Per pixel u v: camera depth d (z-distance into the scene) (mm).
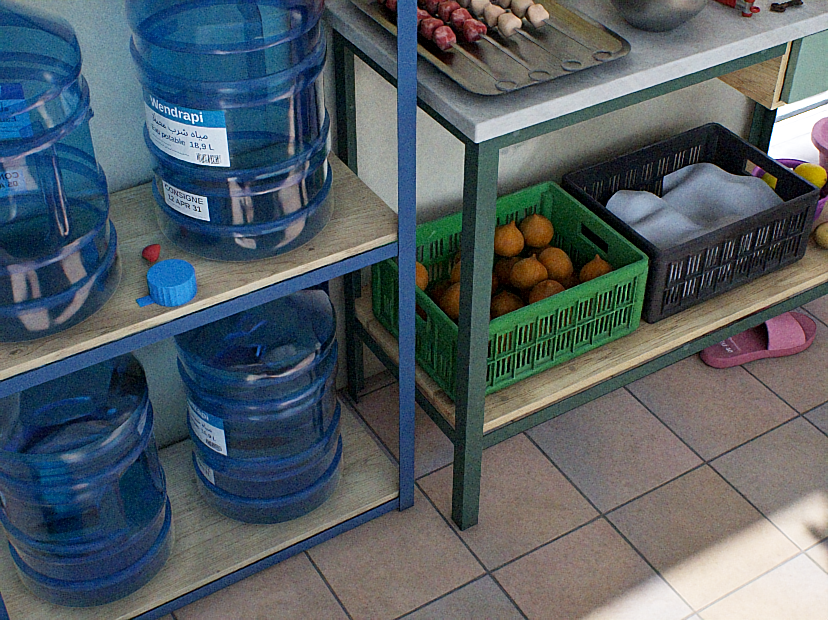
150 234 1774
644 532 2135
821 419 2361
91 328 1606
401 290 1847
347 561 2081
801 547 2111
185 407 2220
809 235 2320
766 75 1925
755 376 2458
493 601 2017
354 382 2357
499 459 2272
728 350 2477
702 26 1806
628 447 2298
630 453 2285
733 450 2293
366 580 2049
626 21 1817
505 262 2245
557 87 1657
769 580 2054
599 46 1742
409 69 1615
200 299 1655
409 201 1751
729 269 2249
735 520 2158
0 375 1542
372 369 2442
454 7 1776
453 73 1641
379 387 2426
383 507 2138
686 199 2403
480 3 1793
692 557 2092
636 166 2383
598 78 1677
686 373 2463
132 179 1886
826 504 2189
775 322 2473
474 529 2138
